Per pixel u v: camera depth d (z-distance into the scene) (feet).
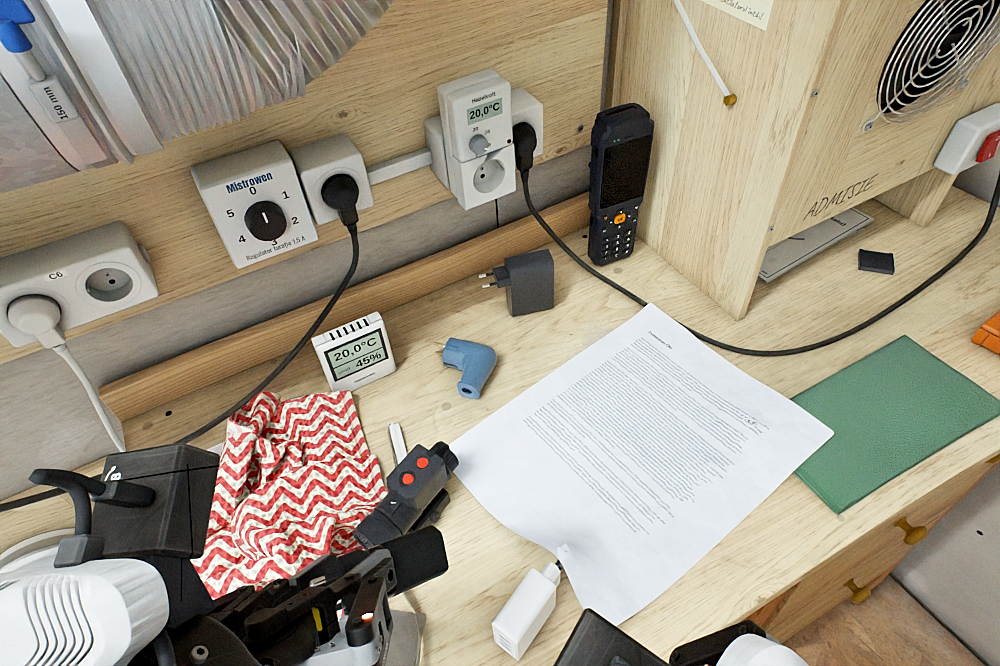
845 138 2.213
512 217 3.008
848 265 2.868
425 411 2.484
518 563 2.067
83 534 0.752
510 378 2.565
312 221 2.258
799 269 2.871
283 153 2.099
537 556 2.078
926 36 2.044
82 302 2.038
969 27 2.117
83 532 0.761
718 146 2.387
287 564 1.867
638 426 2.376
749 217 2.388
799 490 2.176
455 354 2.529
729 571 2.012
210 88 1.350
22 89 1.190
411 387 2.568
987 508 3.800
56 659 0.689
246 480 2.269
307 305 2.685
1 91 1.180
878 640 4.429
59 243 2.024
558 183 3.017
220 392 2.616
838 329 2.629
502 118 2.186
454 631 1.944
